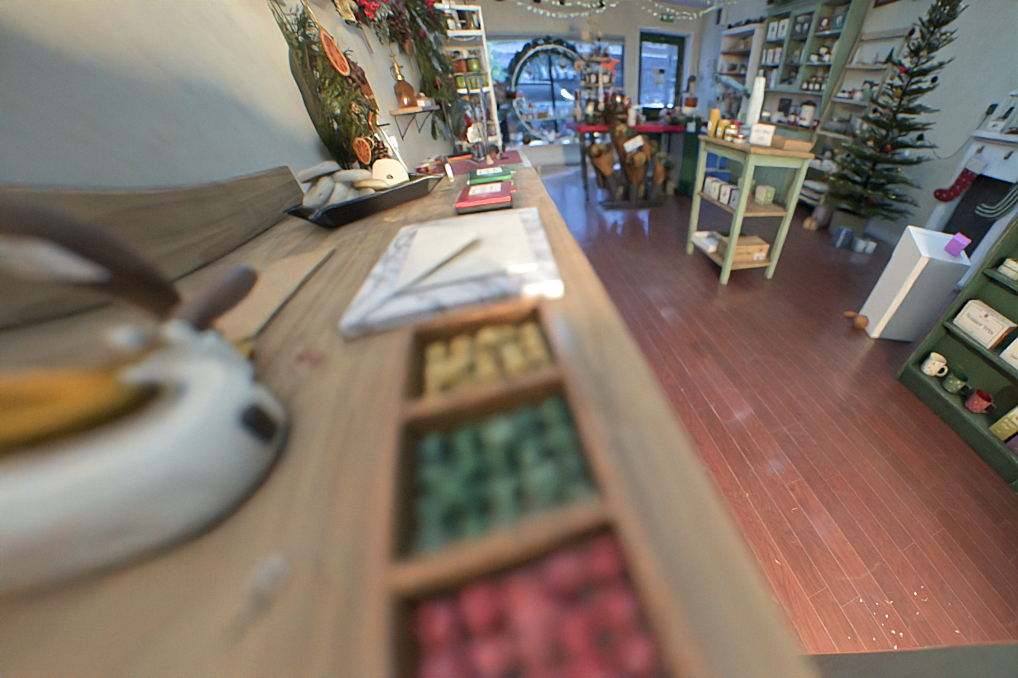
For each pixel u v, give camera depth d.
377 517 0.087
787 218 1.811
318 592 0.094
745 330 1.682
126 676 0.076
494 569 0.091
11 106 0.235
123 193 0.249
